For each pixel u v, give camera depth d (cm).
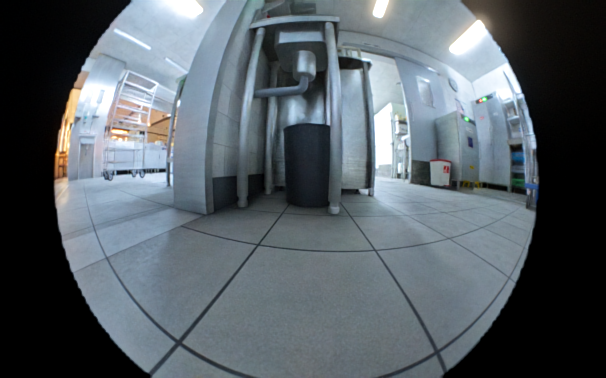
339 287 13.6
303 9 73.8
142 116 432.4
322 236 27.8
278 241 25.3
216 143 39.4
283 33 43.2
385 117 385.8
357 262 18.3
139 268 9.3
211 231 26.2
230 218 35.3
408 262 15.8
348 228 31.7
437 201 54.9
